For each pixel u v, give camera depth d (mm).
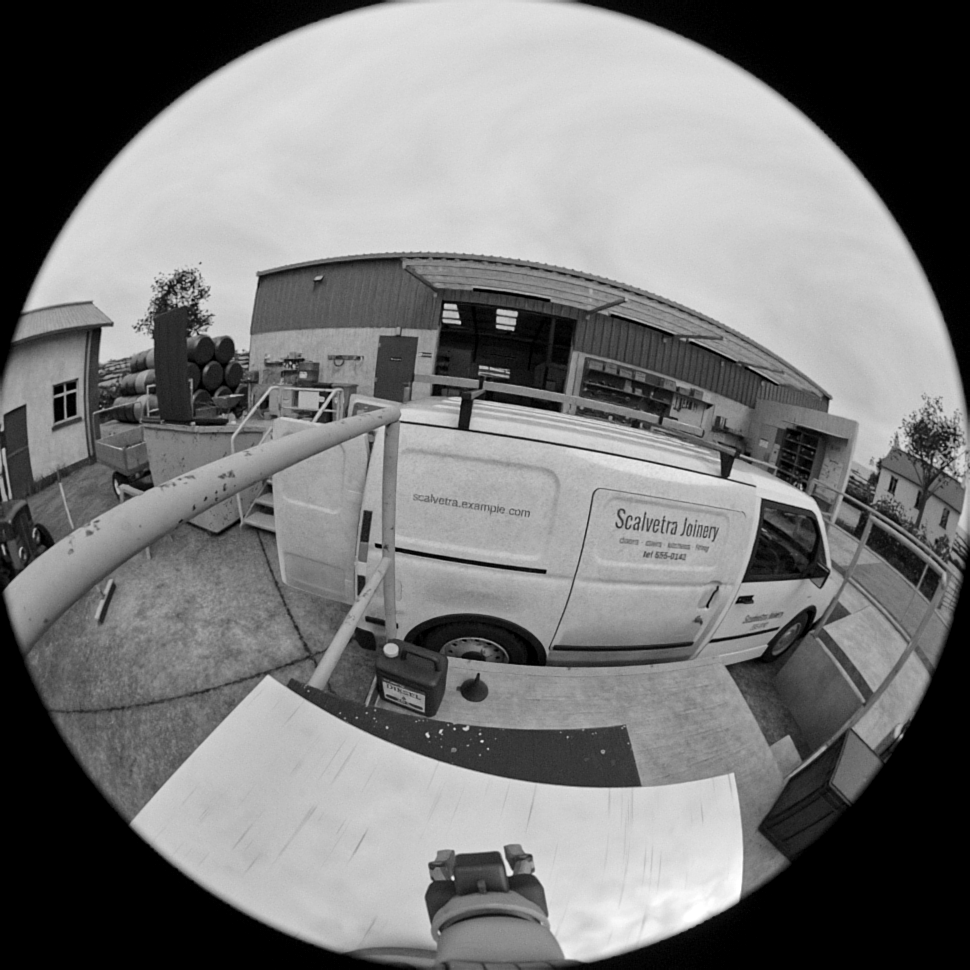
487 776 248
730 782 167
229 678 1240
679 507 1319
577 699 1110
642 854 111
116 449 2042
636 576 1360
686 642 1484
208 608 1692
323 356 6325
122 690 571
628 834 147
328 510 1479
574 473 1324
